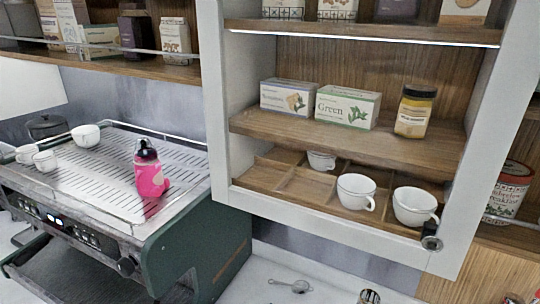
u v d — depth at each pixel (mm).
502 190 604
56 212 792
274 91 721
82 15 1014
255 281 1119
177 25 822
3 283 1096
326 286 1103
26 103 1292
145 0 997
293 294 1071
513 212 622
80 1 1000
